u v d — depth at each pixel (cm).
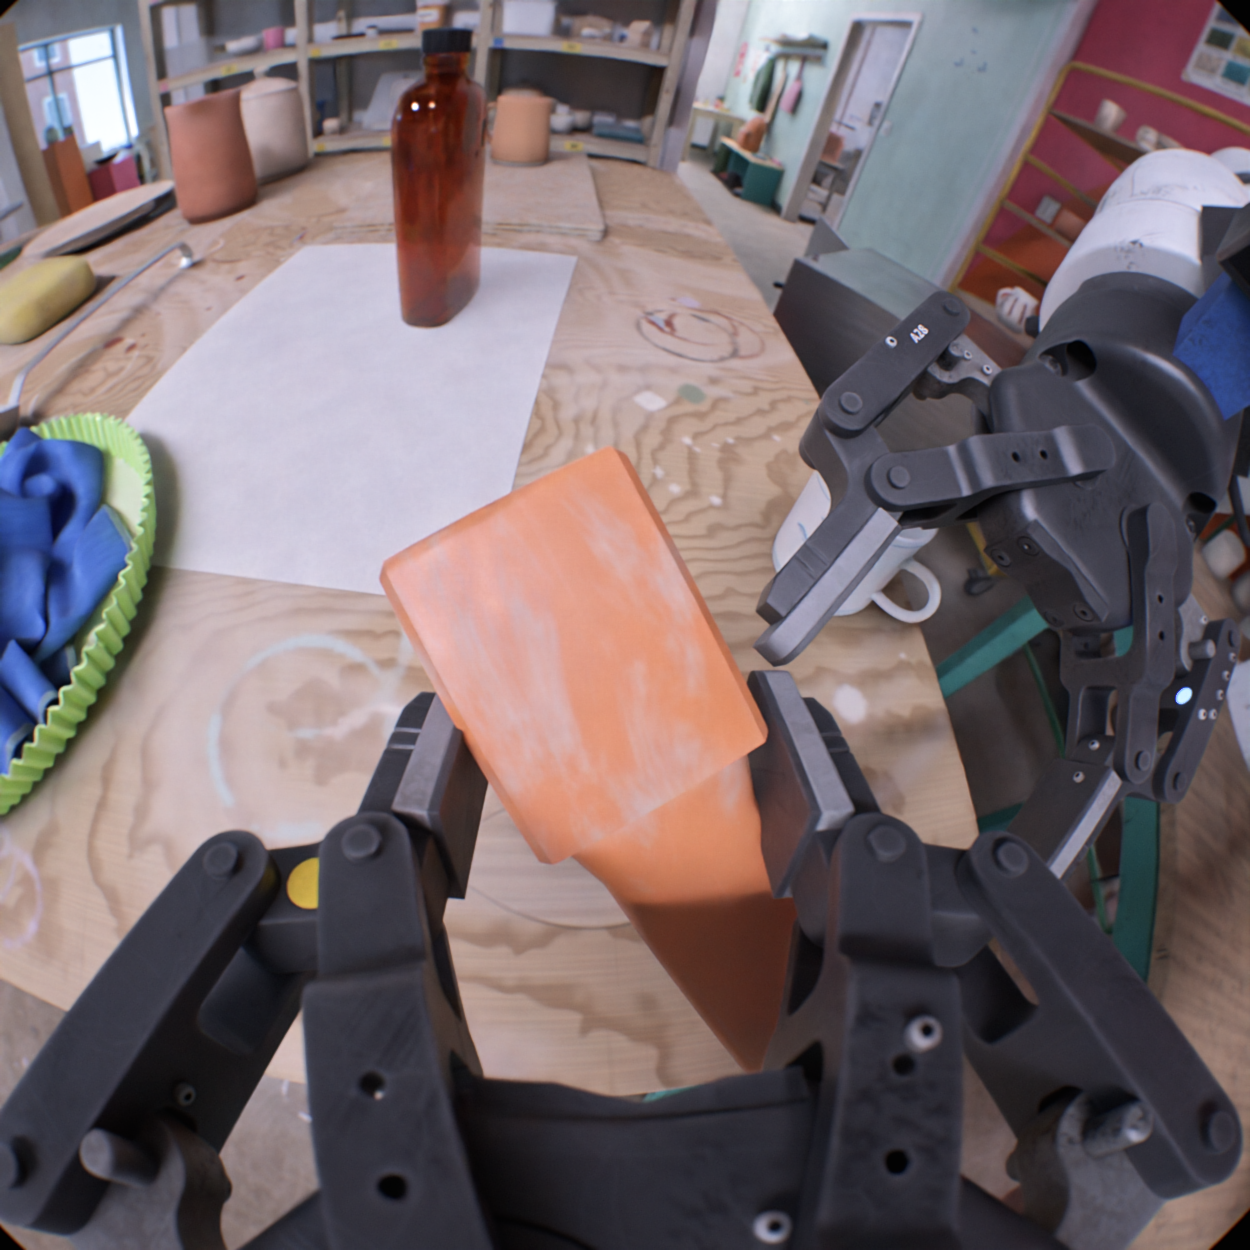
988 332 88.1
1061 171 125.6
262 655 19.5
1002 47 121.1
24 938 10.4
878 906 5.1
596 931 16.6
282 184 55.8
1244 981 15.0
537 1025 14.5
